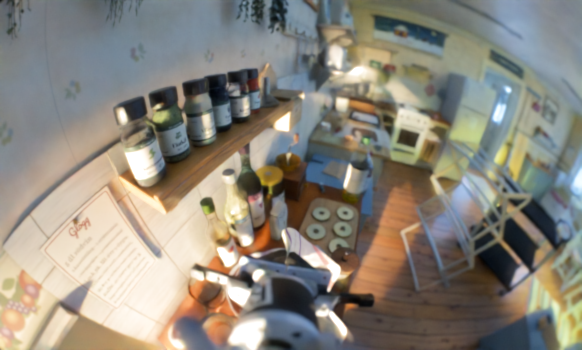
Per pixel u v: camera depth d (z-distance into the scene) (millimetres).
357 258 308
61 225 110
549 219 602
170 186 185
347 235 584
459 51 1804
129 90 193
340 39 1417
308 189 800
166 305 320
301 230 604
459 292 1028
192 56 286
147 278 271
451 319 858
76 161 135
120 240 213
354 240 574
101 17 96
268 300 100
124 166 213
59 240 103
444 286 1112
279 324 82
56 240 98
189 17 236
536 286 678
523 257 703
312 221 638
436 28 1780
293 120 608
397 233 1634
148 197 180
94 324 130
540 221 615
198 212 418
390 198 2059
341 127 1474
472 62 1783
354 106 2123
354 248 564
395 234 1625
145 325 247
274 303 97
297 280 132
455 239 1508
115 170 198
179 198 201
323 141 1335
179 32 234
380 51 2368
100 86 144
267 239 584
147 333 247
